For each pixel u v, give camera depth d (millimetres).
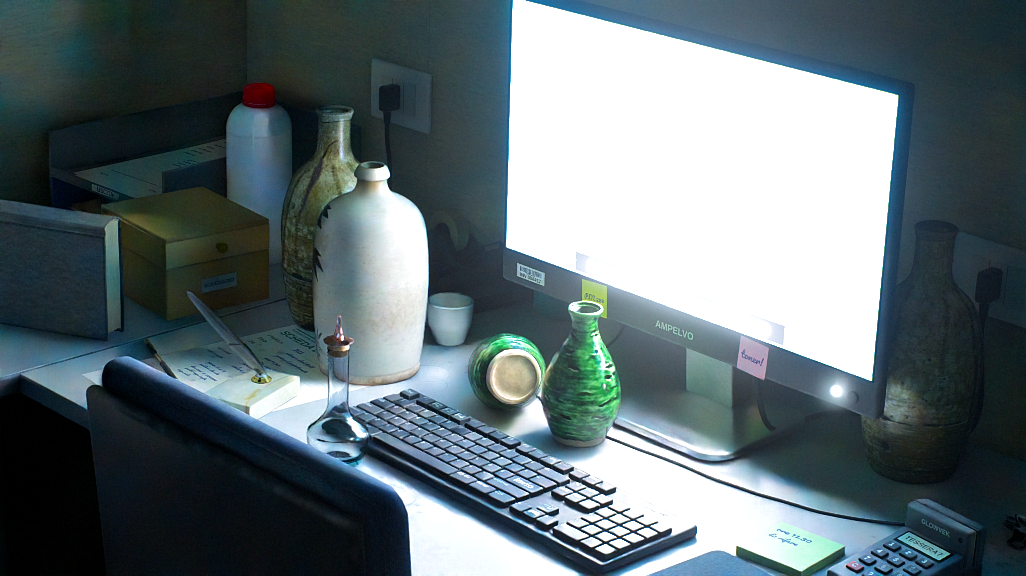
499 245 2766
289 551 1875
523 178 2436
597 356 2258
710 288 2264
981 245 2306
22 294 2544
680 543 2086
